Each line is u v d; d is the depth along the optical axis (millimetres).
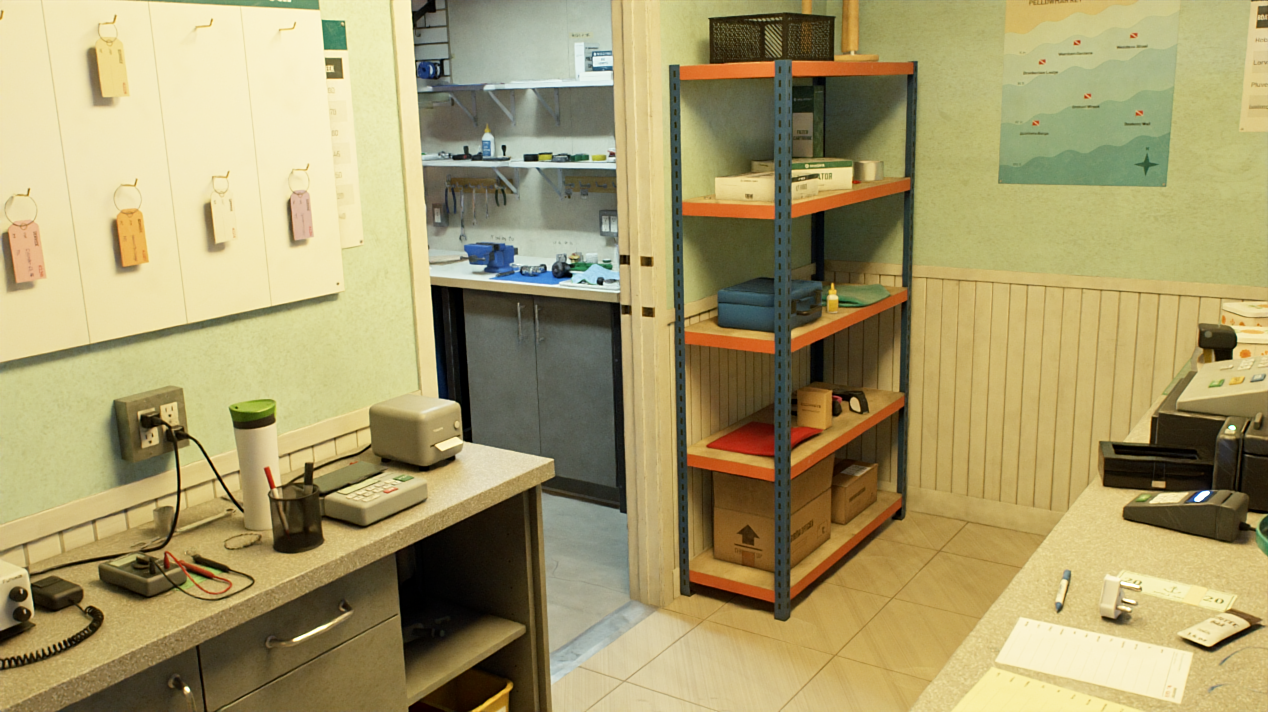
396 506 2124
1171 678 1396
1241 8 3551
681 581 3832
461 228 5514
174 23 2056
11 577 1659
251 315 2285
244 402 2087
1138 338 3926
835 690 3212
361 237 2502
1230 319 3181
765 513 3727
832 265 4511
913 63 4043
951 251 4234
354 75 2440
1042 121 3954
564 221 5233
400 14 2516
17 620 1661
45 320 1917
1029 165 4009
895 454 4534
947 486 4436
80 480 2019
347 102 2429
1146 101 3755
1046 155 3969
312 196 2357
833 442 3806
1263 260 3660
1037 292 4087
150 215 2057
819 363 4540
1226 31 3587
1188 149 3716
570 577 4011
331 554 1957
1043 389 4146
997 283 4162
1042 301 4084
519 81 4922
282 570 1896
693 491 3858
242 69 2185
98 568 1865
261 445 2044
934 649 3427
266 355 2326
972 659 1457
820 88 3978
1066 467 4158
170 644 1688
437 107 5529
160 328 2098
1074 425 4111
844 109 4356
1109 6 3759
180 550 1994
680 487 3753
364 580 2059
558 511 4647
